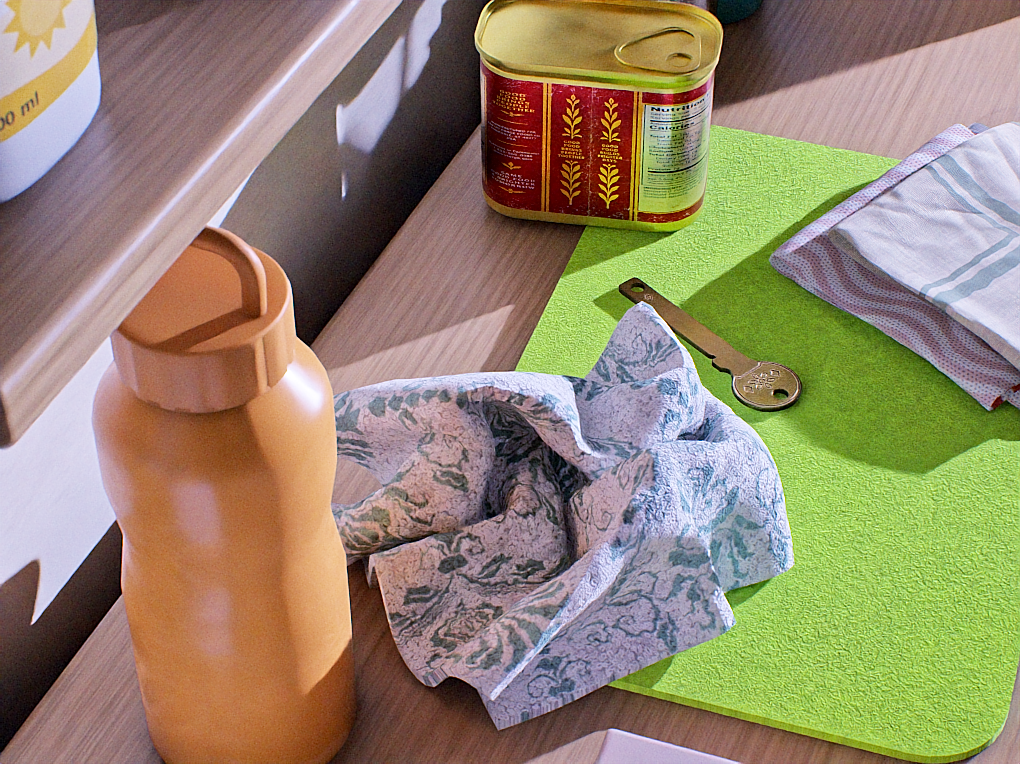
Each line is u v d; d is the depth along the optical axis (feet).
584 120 2.911
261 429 1.992
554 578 2.502
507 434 2.569
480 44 2.916
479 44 2.895
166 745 2.296
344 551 2.481
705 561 2.418
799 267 2.910
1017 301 2.847
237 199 2.757
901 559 2.557
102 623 2.507
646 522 2.342
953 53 3.398
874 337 2.860
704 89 2.886
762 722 2.385
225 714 2.209
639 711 2.404
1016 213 2.992
